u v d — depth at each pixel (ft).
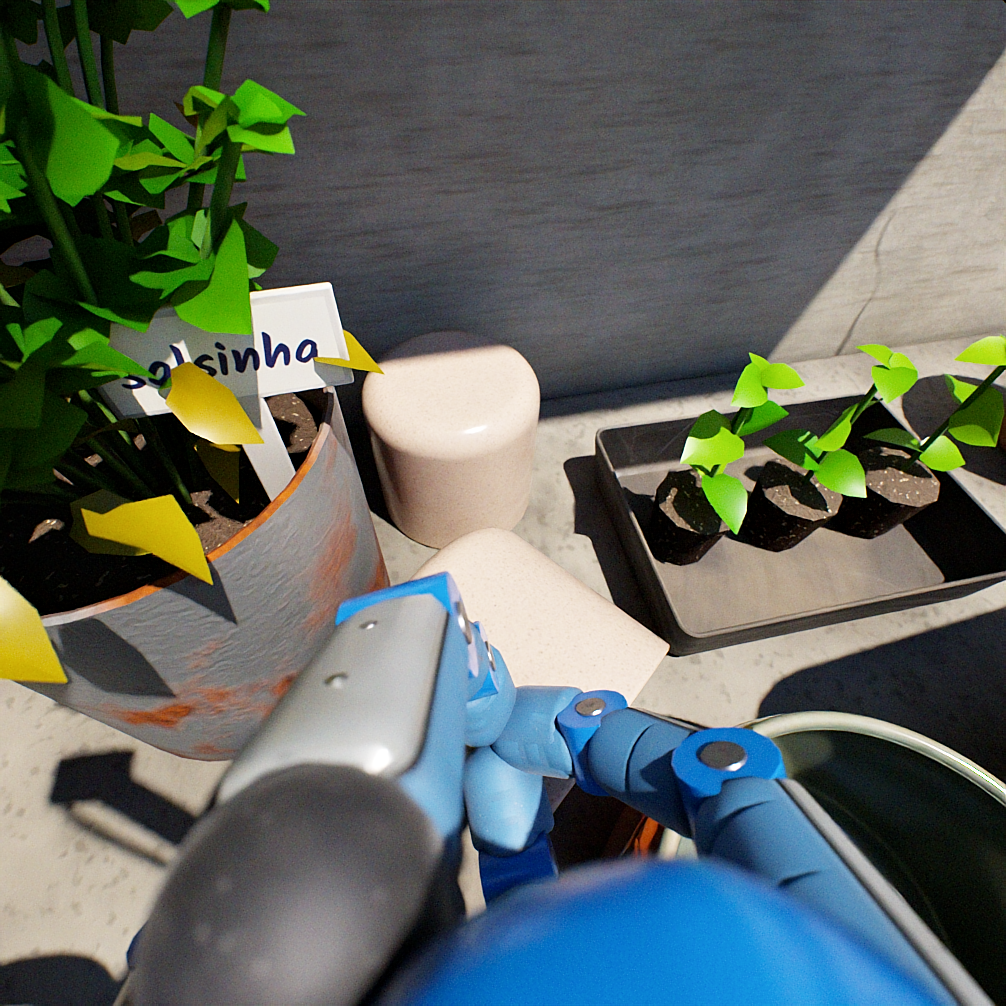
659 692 0.748
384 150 0.709
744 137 0.810
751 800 0.249
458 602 0.274
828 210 0.946
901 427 0.929
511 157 0.753
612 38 0.673
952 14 0.738
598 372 1.123
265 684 0.546
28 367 0.266
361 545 0.606
